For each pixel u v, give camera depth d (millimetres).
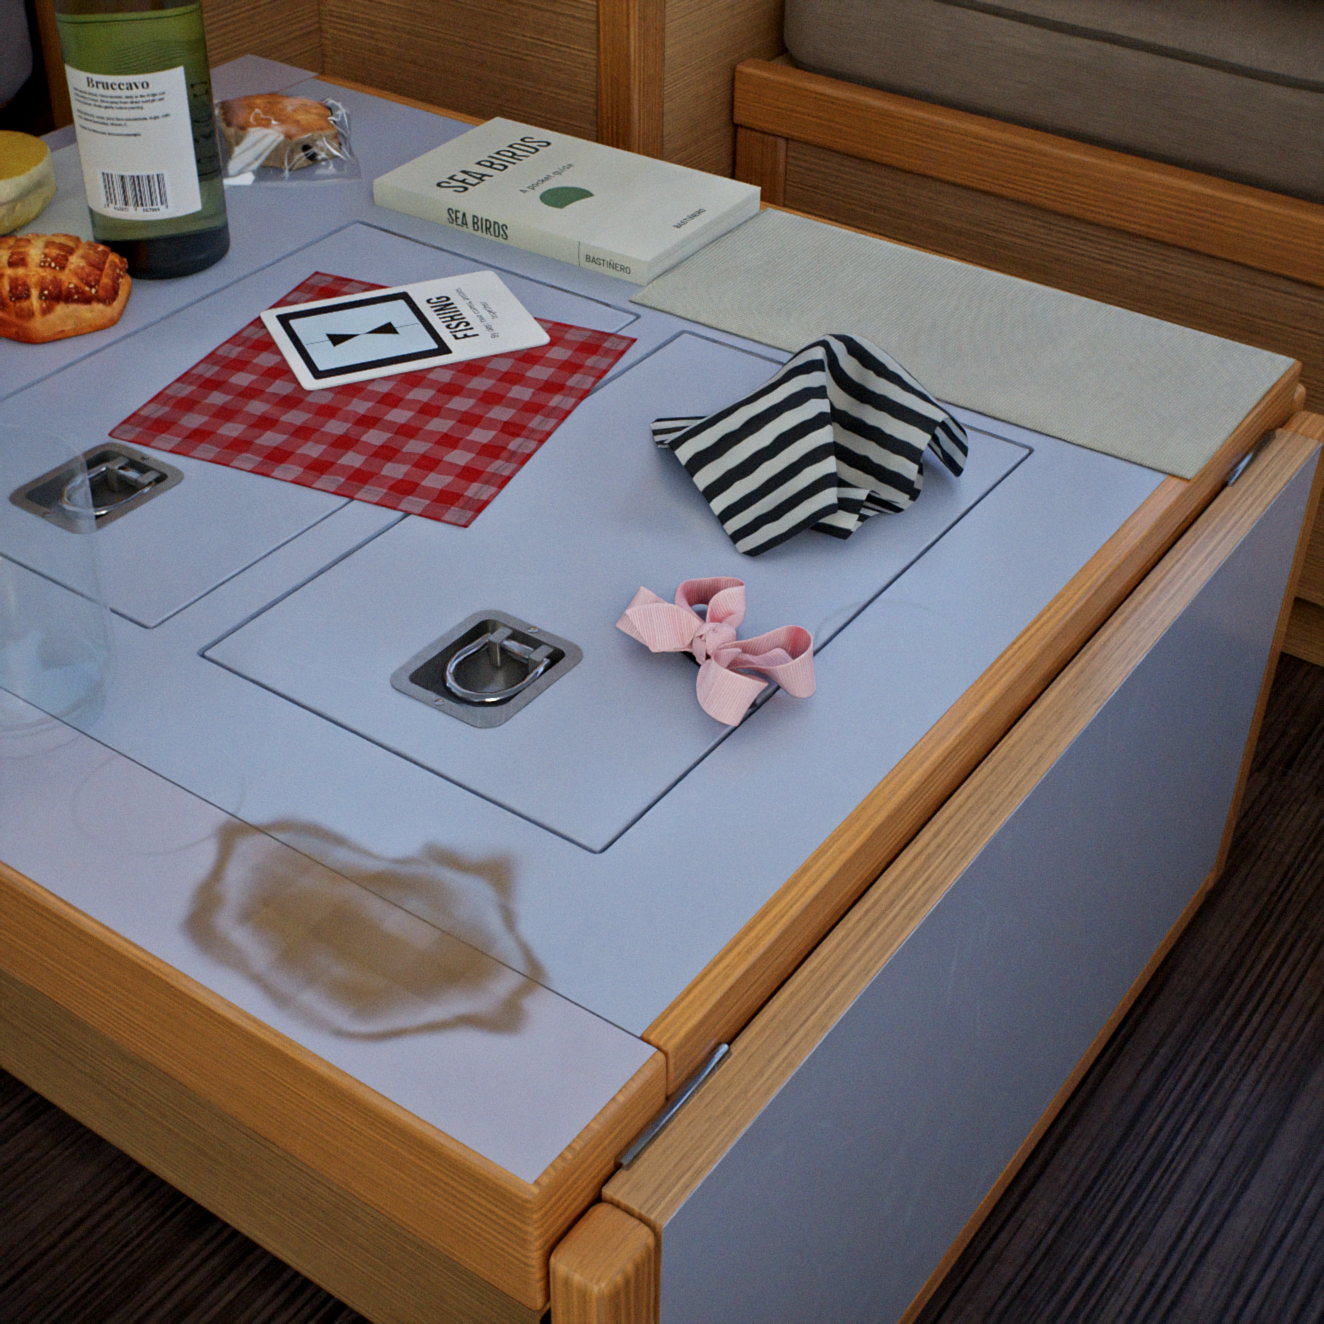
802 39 1395
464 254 1070
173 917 654
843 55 1379
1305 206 1220
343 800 704
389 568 823
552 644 780
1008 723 783
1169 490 881
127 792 705
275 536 842
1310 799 1304
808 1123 668
